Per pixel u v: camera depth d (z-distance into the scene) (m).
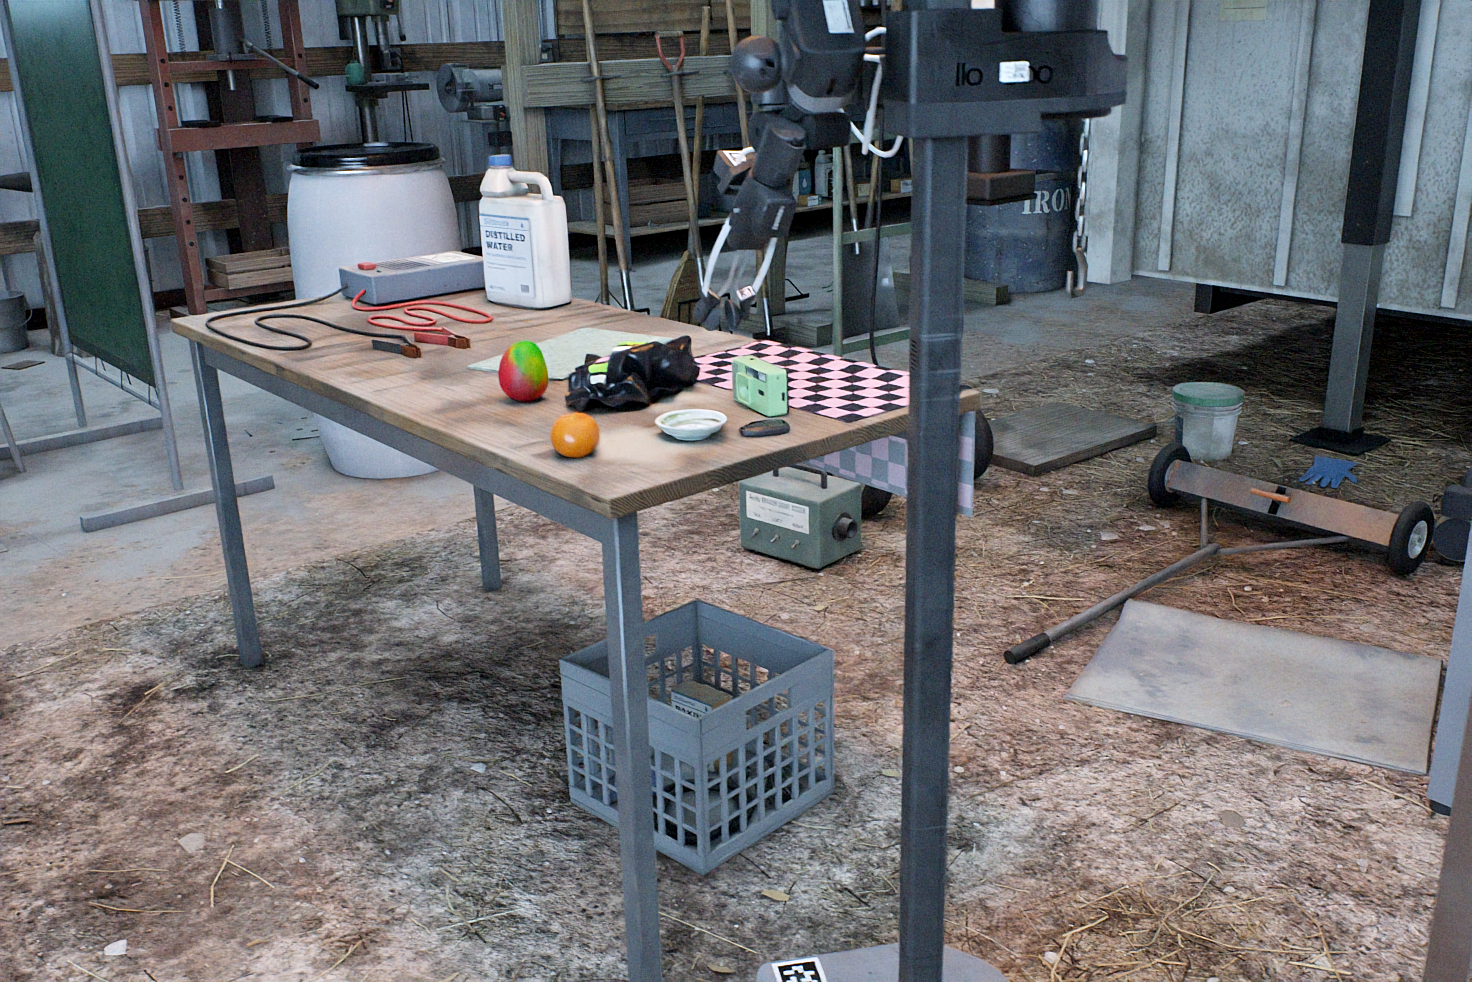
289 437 4.560
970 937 2.002
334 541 3.619
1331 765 2.428
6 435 4.227
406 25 7.276
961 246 1.129
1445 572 3.235
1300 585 3.185
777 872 2.166
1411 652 2.842
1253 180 4.300
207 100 6.674
